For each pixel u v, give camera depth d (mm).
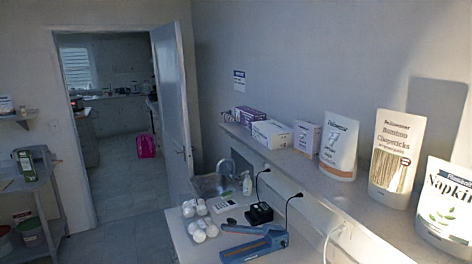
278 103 1434
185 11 2723
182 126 2180
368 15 845
